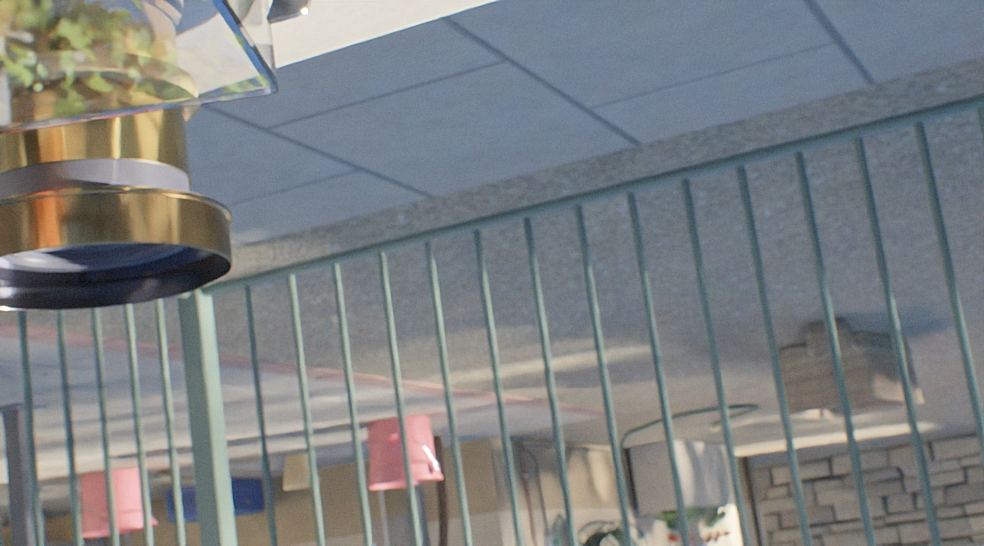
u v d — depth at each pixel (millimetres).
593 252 3458
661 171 2830
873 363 5358
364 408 5602
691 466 9128
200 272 479
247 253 3016
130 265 478
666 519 9009
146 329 3623
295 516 7715
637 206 3077
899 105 2613
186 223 425
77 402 4550
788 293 4377
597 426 7532
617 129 2522
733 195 3098
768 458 12087
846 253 3895
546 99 2309
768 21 2102
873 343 5415
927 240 3872
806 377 5458
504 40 2035
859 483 2388
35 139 422
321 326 3893
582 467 8384
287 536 7719
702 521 9295
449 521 7351
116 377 4218
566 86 2260
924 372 7127
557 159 2643
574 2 1934
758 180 3002
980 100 2382
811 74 2366
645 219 3202
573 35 2052
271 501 2838
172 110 447
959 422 10972
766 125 2622
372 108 2239
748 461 11686
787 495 13233
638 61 2193
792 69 2329
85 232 407
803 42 2209
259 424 2868
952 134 2846
